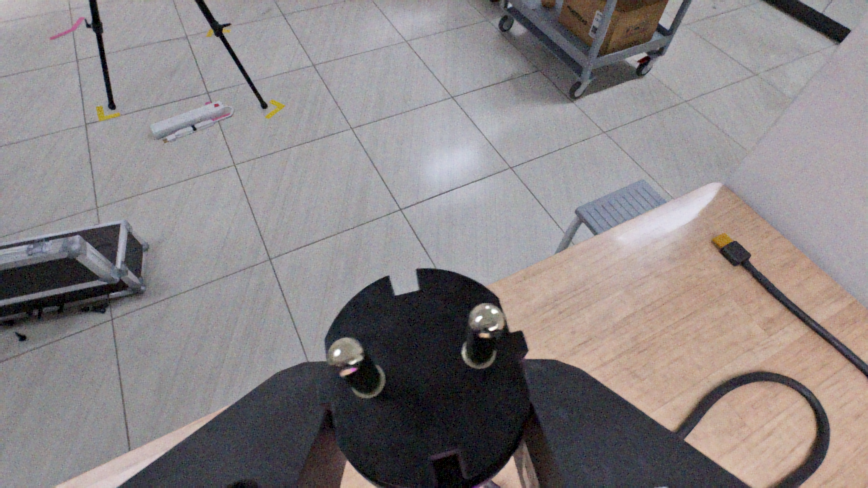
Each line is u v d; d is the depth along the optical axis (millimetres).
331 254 1426
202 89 1859
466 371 74
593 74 1840
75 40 2016
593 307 349
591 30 1798
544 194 1605
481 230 1503
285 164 1639
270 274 1377
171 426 1121
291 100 1842
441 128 1782
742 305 356
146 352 1224
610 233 391
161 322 1275
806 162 378
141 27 2094
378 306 79
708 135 1819
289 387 97
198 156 1645
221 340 1252
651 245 386
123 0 2219
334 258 1418
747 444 296
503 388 72
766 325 346
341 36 2116
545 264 370
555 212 1560
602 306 350
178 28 2101
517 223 1526
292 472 72
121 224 1288
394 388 73
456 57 2056
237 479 70
